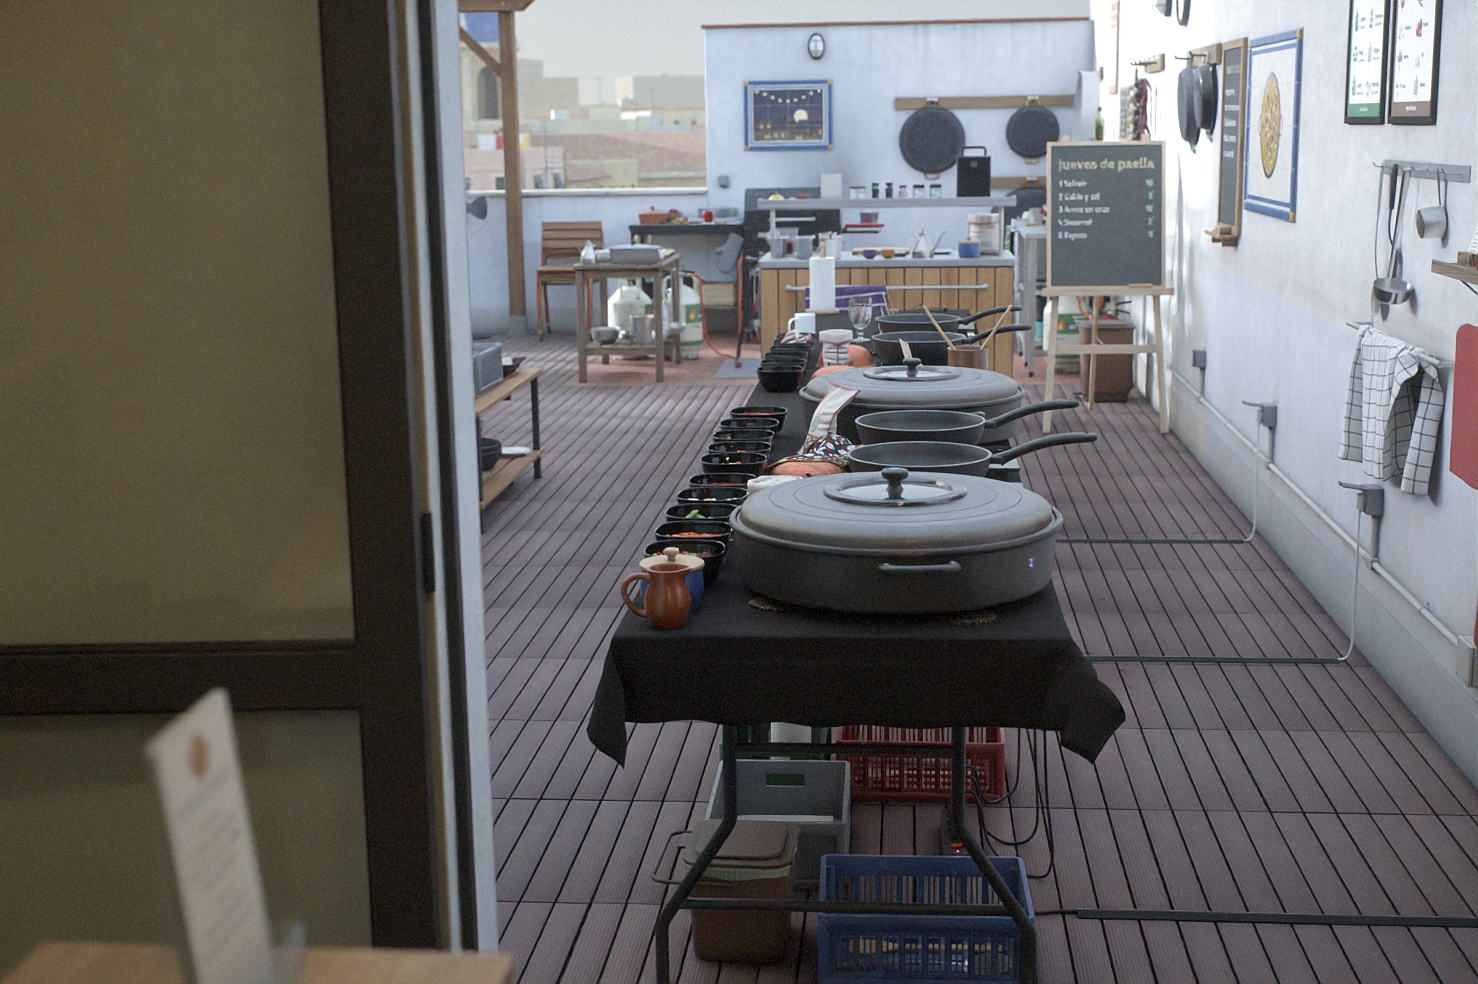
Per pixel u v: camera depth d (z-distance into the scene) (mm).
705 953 3612
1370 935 3683
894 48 14039
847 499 3307
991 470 4251
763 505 3338
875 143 14187
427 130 2257
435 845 2353
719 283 14400
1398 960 3573
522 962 3628
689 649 3135
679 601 3158
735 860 3568
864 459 4050
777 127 14221
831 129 14181
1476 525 4507
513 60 14115
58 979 1188
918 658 3104
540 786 4591
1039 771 4641
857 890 3748
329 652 2268
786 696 3143
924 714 3120
